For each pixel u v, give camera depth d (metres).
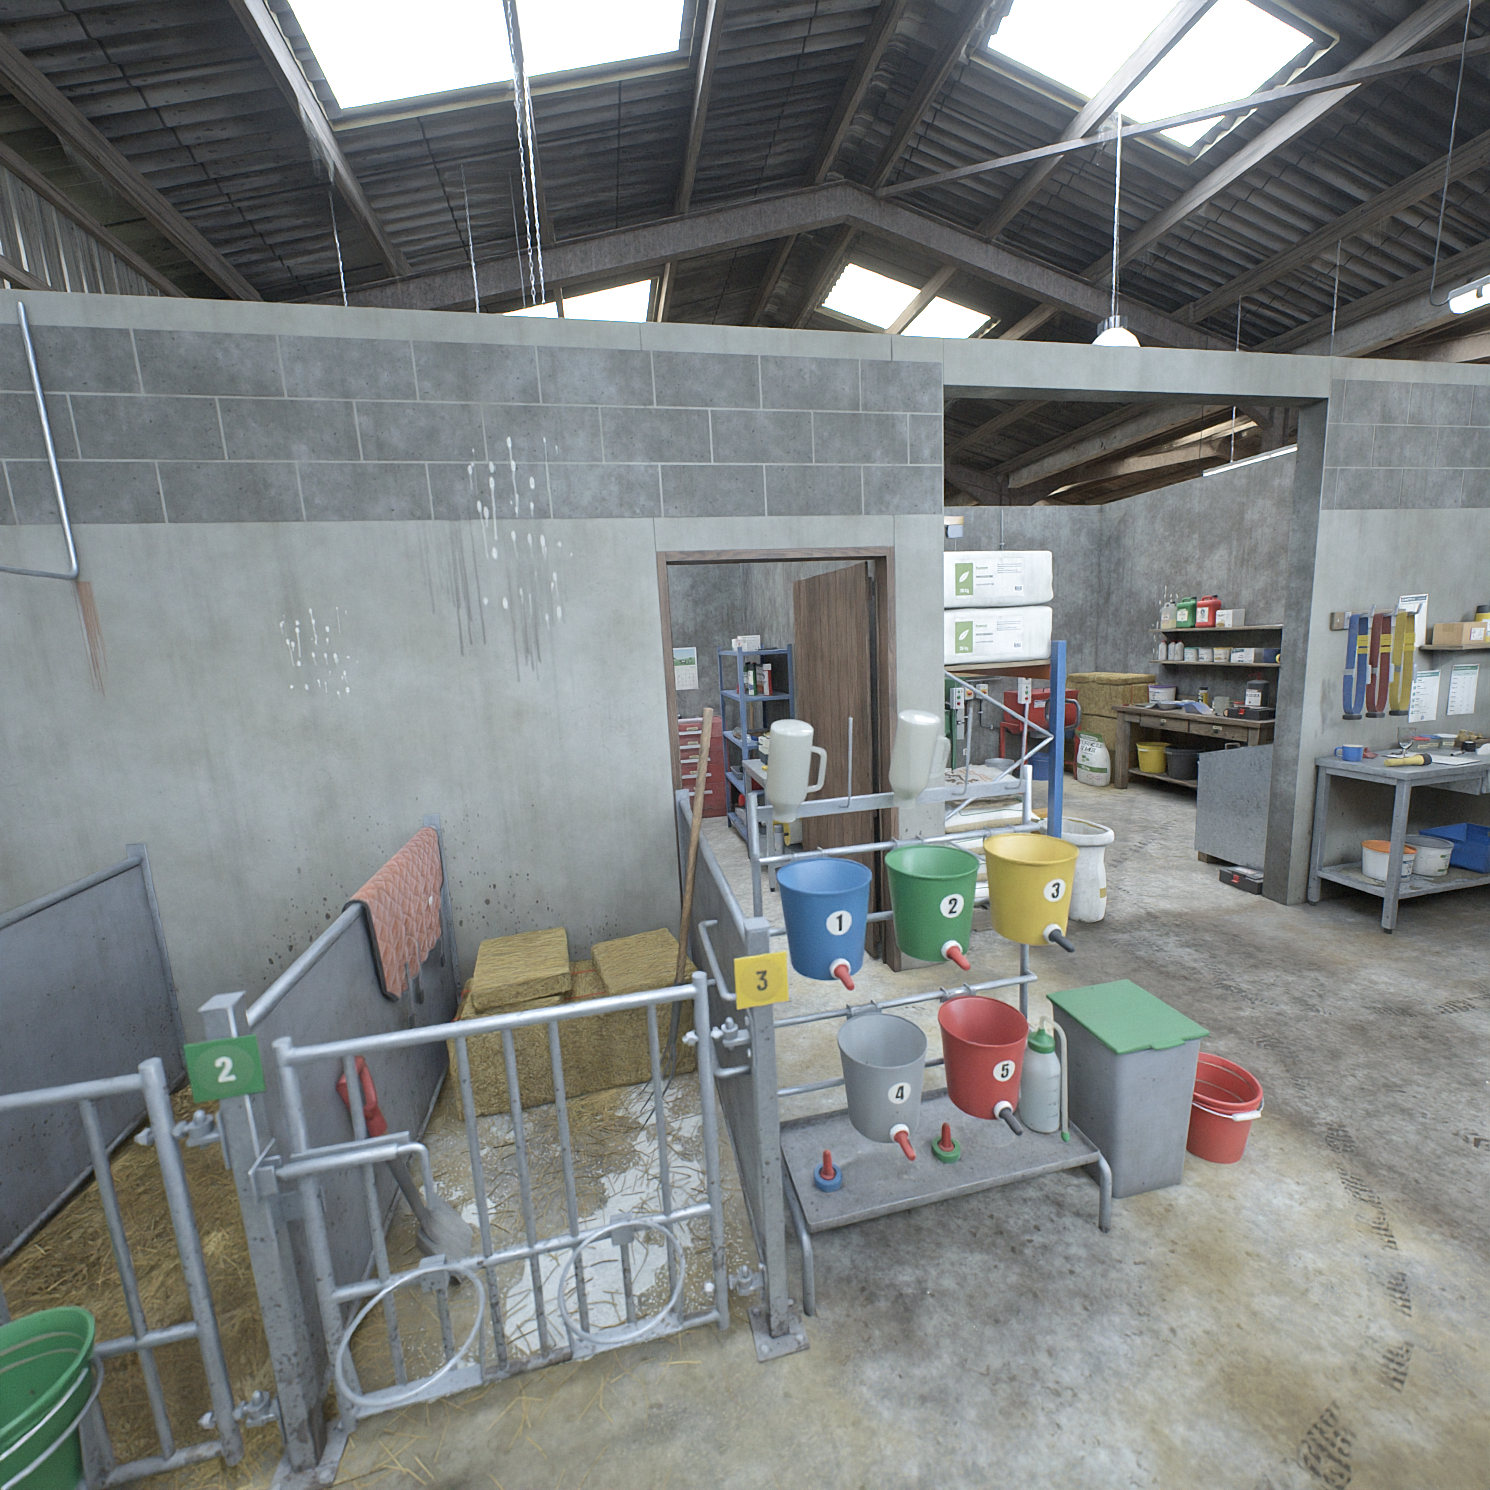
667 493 2.704
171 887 2.513
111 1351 1.266
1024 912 1.740
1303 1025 2.693
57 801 2.392
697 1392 1.489
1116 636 7.207
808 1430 1.407
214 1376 1.314
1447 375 3.495
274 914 2.607
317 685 2.524
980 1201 1.946
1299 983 2.997
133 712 2.404
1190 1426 1.380
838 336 2.766
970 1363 1.519
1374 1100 2.264
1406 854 3.476
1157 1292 1.657
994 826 3.612
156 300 2.245
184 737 2.451
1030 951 3.418
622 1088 2.516
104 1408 1.424
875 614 3.127
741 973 1.425
